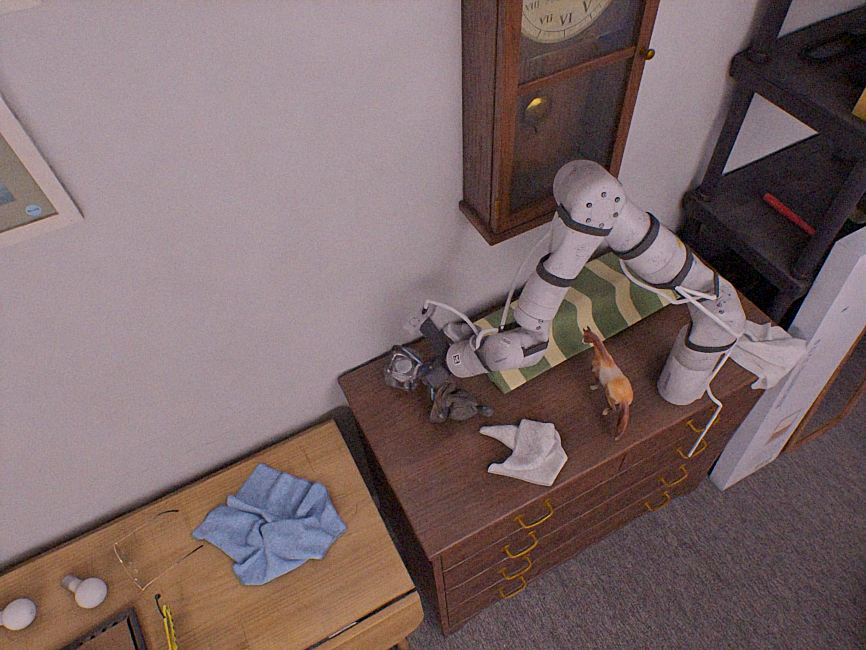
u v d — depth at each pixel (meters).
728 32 1.326
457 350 1.247
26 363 1.067
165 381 1.258
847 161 1.715
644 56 1.048
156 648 1.261
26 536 1.394
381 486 1.761
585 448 1.362
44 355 1.073
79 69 0.791
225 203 1.031
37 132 0.819
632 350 1.513
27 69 0.764
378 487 1.887
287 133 0.994
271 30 0.870
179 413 1.347
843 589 1.960
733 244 1.593
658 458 1.621
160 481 1.488
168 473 1.481
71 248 0.957
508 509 1.286
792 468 2.209
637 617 1.937
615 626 1.924
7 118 0.764
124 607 1.312
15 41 0.738
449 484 1.325
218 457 1.532
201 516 1.425
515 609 1.966
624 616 1.940
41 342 1.051
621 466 1.504
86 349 1.107
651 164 1.532
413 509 1.295
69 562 1.375
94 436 1.272
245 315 1.234
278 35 0.879
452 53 1.036
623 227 1.054
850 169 1.700
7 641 1.282
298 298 1.272
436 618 1.897
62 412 1.185
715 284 1.177
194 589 1.328
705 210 1.634
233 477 1.481
